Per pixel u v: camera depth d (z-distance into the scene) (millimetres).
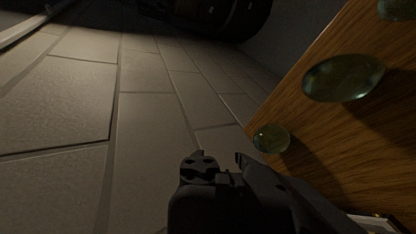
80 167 271
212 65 954
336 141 213
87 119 352
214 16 1164
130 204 249
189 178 57
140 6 1425
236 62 1191
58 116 338
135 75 572
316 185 243
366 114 187
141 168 298
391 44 170
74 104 376
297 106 257
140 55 733
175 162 330
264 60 1355
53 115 337
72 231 212
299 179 65
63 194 238
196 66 854
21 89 370
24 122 310
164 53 859
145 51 795
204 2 1047
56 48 550
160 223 241
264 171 56
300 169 263
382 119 177
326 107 220
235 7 1119
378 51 177
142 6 1430
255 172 55
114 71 548
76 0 1098
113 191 256
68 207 228
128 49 745
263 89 878
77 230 214
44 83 404
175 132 401
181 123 436
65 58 522
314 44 229
